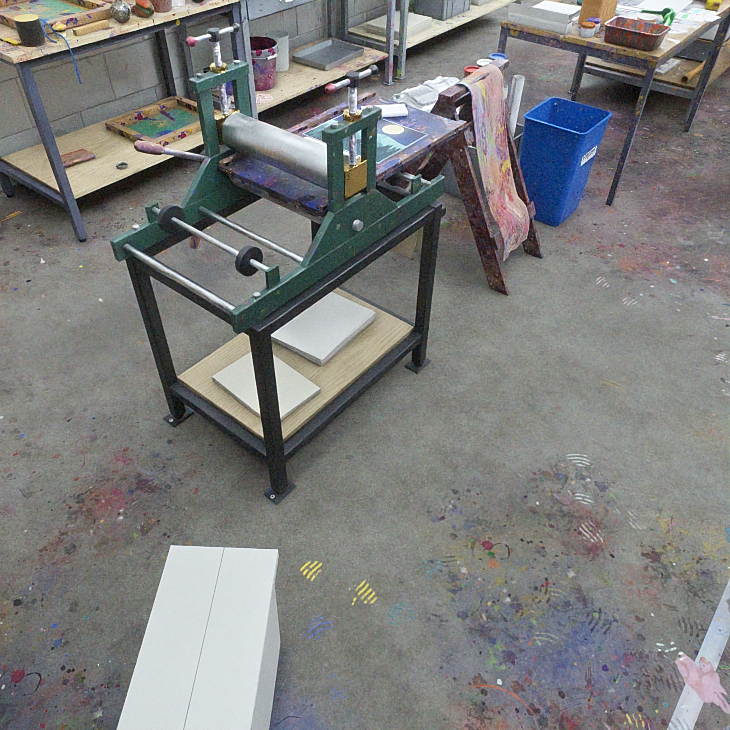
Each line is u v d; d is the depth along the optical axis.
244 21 3.352
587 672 1.654
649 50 2.892
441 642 1.703
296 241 3.090
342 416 2.276
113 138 3.394
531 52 5.071
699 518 1.991
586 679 1.642
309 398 2.061
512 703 1.598
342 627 1.729
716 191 3.484
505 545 1.913
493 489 2.058
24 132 3.332
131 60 3.613
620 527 1.964
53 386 2.368
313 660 1.666
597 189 3.491
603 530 1.955
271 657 1.515
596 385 2.404
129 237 1.730
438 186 1.979
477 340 2.582
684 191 3.482
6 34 2.621
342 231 1.678
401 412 2.294
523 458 2.150
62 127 3.475
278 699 1.597
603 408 2.320
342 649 1.687
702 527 1.968
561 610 1.771
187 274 2.883
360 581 1.824
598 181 3.557
